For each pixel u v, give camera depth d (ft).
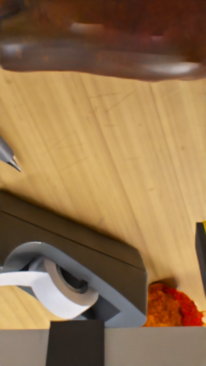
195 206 1.888
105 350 0.342
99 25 1.178
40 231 1.717
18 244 1.649
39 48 1.180
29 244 1.686
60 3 1.166
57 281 1.750
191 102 1.612
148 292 2.105
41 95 1.530
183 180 1.804
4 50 1.176
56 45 1.182
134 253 1.952
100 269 1.805
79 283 1.846
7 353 0.341
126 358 0.337
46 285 1.744
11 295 2.058
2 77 1.479
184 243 2.001
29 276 1.717
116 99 1.571
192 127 1.670
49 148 1.649
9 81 1.489
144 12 1.207
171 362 0.334
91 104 1.570
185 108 1.623
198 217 1.924
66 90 1.531
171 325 2.007
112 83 1.536
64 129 1.613
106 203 1.823
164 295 2.073
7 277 1.661
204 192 1.851
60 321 0.357
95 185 1.767
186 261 2.067
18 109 1.549
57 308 1.759
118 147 1.682
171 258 2.044
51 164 1.689
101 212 1.847
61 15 1.167
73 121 1.599
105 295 1.823
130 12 1.200
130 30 1.194
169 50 1.221
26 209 1.736
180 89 1.578
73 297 1.760
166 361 0.335
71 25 1.172
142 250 1.995
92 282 1.800
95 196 1.797
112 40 1.192
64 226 1.801
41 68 1.217
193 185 1.824
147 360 0.336
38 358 0.338
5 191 1.733
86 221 1.864
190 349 0.342
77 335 0.347
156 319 2.027
